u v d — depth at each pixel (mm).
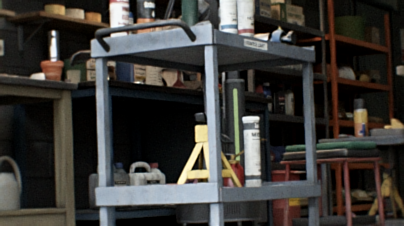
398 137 4900
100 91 3630
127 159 6709
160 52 3785
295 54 3883
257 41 3641
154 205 5909
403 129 4945
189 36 3412
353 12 9936
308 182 3984
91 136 6410
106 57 3654
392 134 4962
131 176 5846
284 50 3810
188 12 3949
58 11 5853
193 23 3948
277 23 7682
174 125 6629
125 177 5715
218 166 3389
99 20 6189
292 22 8041
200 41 3417
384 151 10342
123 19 3651
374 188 10071
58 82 5153
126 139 6716
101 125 3622
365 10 10190
